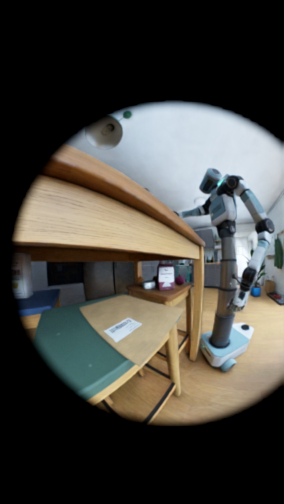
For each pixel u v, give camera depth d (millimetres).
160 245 223
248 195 351
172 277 500
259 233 397
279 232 1396
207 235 3247
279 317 779
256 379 214
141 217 167
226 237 548
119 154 632
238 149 510
